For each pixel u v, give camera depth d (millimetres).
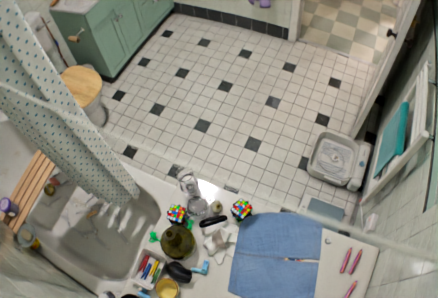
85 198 1996
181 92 2555
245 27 2876
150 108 2495
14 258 992
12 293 645
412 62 1629
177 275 1087
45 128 926
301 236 1195
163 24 2986
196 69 2666
